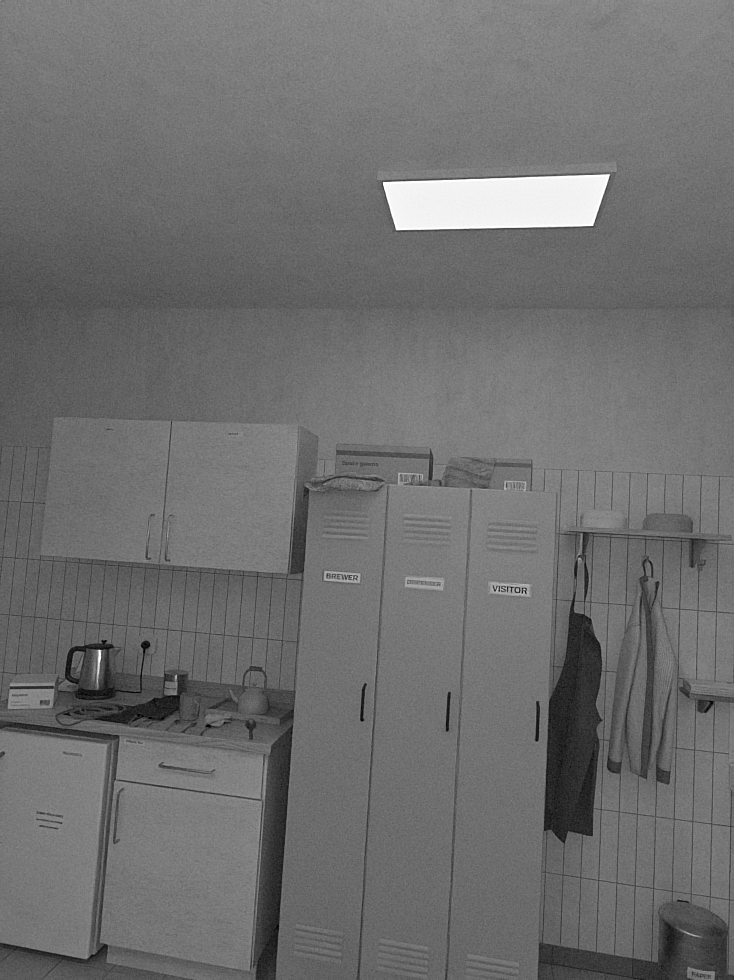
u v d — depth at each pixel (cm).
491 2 125.4
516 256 235.1
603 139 165.1
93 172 196.2
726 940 230.1
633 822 261.1
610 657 267.9
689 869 256.2
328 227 222.0
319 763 230.4
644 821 260.4
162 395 312.8
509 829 217.6
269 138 173.6
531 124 161.0
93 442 281.6
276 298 293.2
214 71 149.3
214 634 298.1
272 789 244.4
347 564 234.7
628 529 252.1
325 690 232.2
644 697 250.4
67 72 152.8
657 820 259.6
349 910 224.3
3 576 319.2
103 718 251.0
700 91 145.9
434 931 218.9
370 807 226.0
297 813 230.2
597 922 260.3
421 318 293.9
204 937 233.8
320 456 296.6
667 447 271.0
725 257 225.6
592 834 256.4
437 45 137.2
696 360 272.0
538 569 223.1
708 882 254.6
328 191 198.6
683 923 232.0
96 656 279.3
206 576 301.1
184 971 240.4
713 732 258.9
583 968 259.2
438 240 226.4
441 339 291.5
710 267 234.1
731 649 260.3
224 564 266.5
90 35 140.6
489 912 216.4
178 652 300.3
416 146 173.0
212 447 271.8
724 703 259.1
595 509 273.9
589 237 217.3
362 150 176.3
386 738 227.1
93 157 188.0
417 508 232.1
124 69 150.5
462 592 226.9
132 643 304.6
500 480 246.0
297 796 230.7
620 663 260.4
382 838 224.4
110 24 137.1
